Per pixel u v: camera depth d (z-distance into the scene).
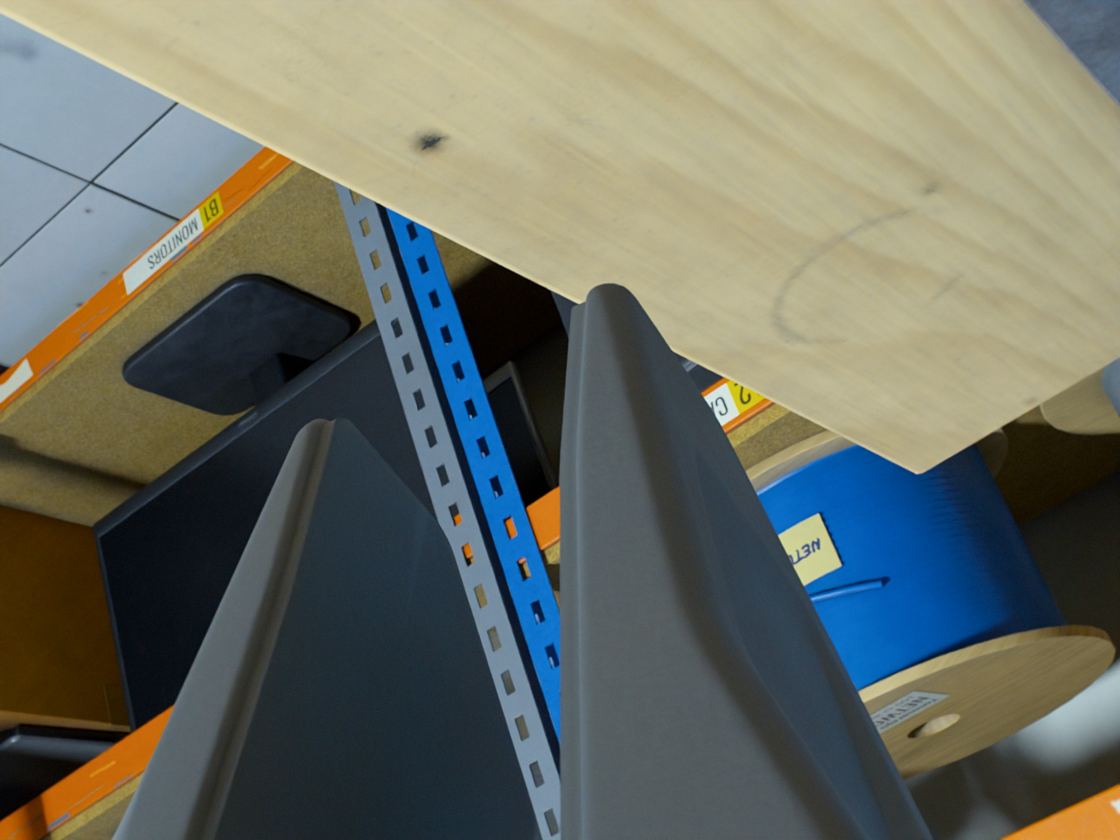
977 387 0.503
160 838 0.069
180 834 0.069
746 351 0.434
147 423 1.790
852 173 0.375
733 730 0.055
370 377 1.571
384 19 0.284
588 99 0.321
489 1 0.289
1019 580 1.164
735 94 0.335
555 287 0.377
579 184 0.345
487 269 1.741
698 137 0.344
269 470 1.620
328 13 0.279
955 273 0.433
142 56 0.274
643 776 0.056
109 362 1.669
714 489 0.077
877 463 1.182
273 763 0.073
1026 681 1.184
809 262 0.404
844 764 0.077
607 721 0.059
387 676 0.084
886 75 0.346
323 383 1.606
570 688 0.062
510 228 0.351
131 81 1.475
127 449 1.823
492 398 1.741
